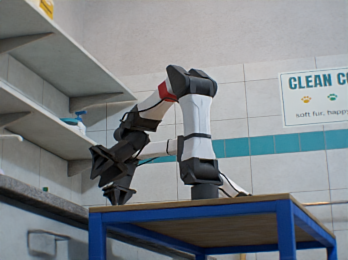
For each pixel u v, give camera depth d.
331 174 2.951
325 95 3.077
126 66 3.387
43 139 2.768
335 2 3.233
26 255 1.433
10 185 1.366
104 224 1.638
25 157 2.735
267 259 2.894
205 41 3.329
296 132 3.054
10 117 2.432
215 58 3.285
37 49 2.664
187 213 1.571
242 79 3.203
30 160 2.772
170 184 3.115
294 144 3.038
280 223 1.501
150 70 3.347
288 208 1.508
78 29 3.457
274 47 3.230
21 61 2.777
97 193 3.186
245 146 3.090
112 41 3.456
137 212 1.607
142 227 1.865
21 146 2.715
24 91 2.799
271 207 1.521
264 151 3.061
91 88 3.102
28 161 2.755
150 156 2.469
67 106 3.189
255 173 3.037
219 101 3.194
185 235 2.043
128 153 2.030
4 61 2.667
